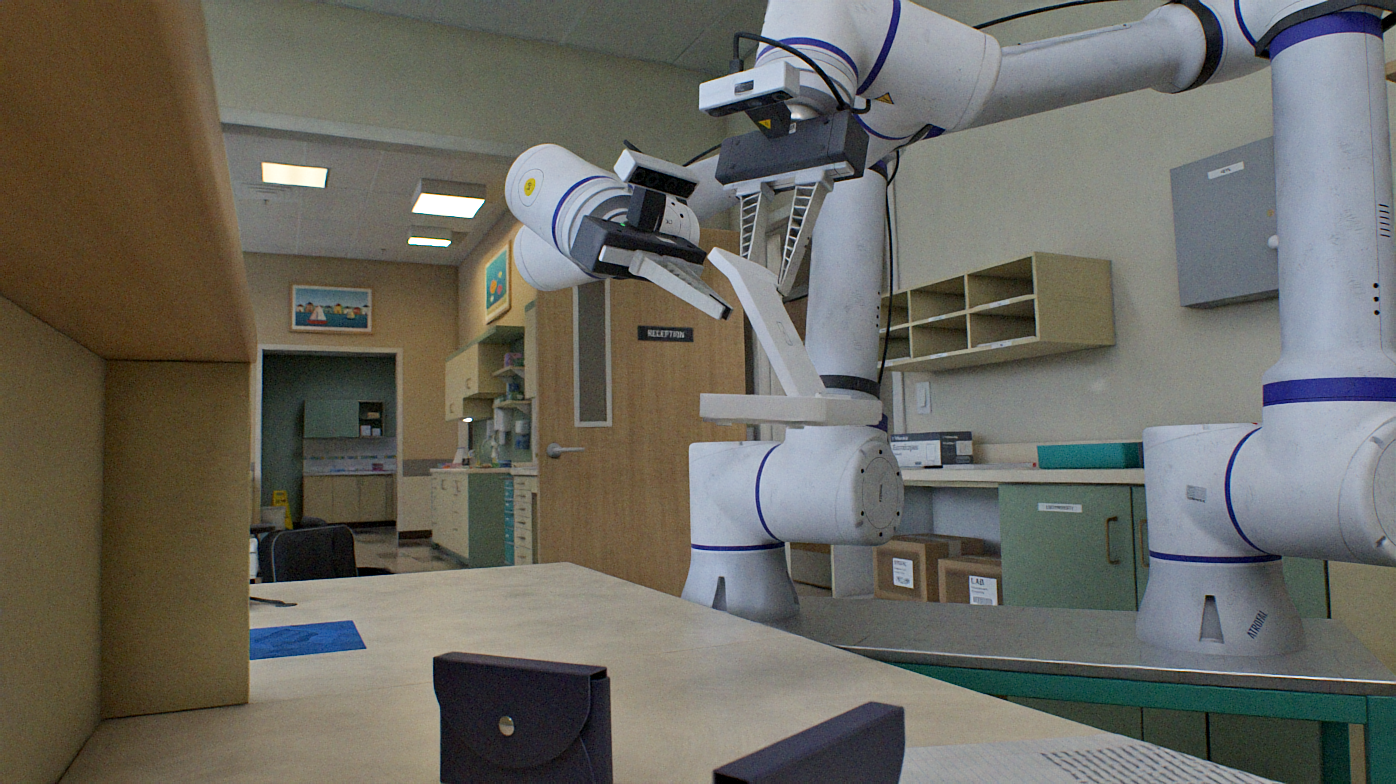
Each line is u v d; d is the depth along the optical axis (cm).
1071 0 260.3
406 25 393.7
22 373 49.5
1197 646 105.7
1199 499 106.5
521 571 167.9
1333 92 95.4
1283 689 93.5
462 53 404.2
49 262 39.1
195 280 44.0
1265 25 104.5
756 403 64.2
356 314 1096.6
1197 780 52.9
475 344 883.3
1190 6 107.9
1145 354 237.4
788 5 80.4
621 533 392.4
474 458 946.0
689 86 456.5
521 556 602.3
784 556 143.8
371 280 1110.9
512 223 891.5
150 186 29.2
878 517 128.2
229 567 76.7
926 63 82.7
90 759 61.4
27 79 20.7
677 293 82.4
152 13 18.0
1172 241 230.1
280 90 367.7
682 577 402.6
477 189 822.9
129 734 67.4
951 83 83.8
